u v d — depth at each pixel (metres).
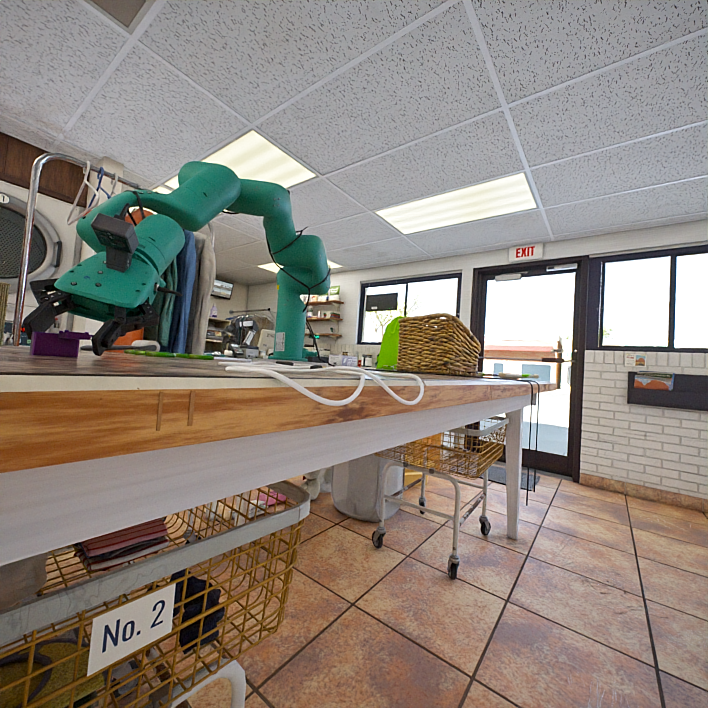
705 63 1.364
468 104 1.663
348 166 2.247
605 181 2.211
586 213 2.651
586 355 2.990
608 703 0.945
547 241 3.242
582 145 1.892
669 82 1.460
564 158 2.009
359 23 1.306
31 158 2.258
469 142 1.937
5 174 2.155
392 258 4.083
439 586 1.406
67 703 0.393
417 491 2.484
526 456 3.348
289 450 0.436
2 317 0.445
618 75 1.447
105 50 1.506
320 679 0.955
